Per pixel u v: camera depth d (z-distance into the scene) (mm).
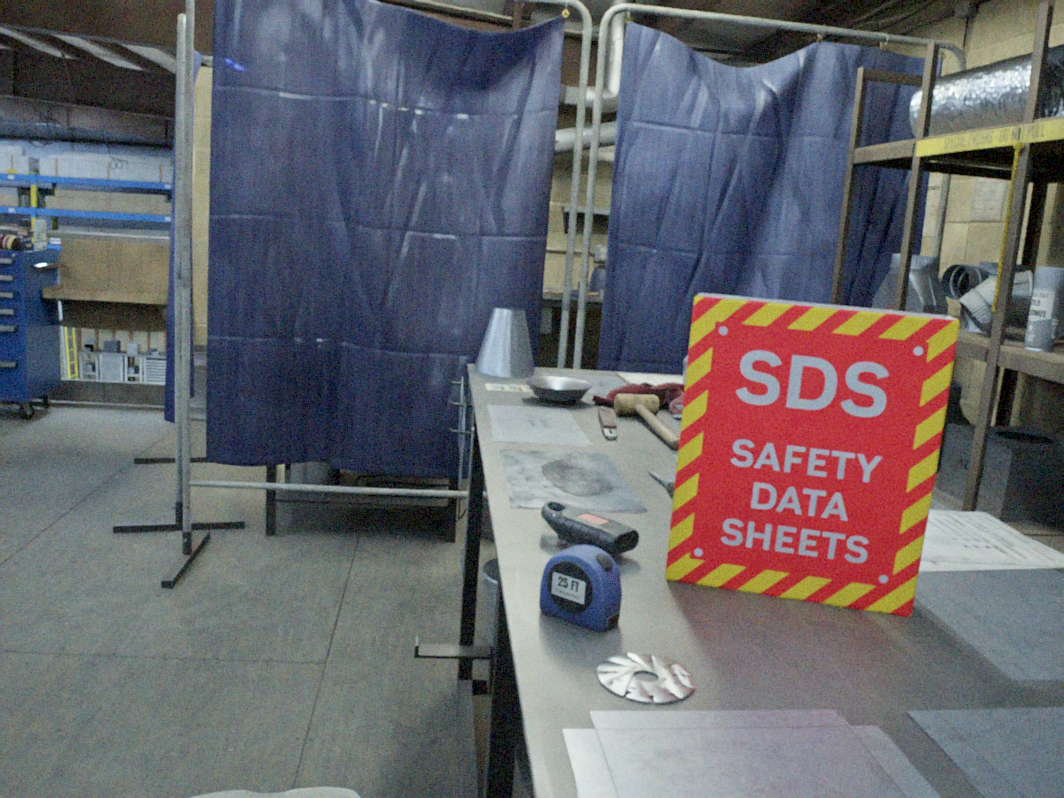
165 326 5376
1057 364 1936
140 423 5162
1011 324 2805
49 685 2324
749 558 943
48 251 5109
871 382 882
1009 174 3085
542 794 584
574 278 5722
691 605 907
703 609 900
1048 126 1983
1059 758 657
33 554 3168
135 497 3874
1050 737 687
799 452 911
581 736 654
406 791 2018
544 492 1255
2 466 4153
